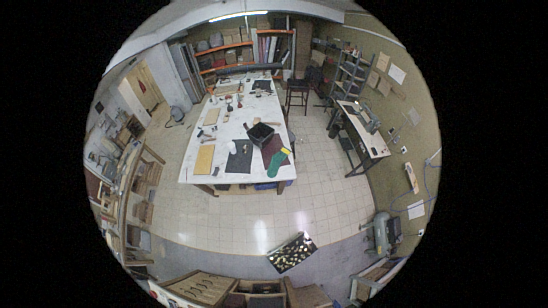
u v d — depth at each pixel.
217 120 1.420
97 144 1.050
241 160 1.090
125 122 2.103
